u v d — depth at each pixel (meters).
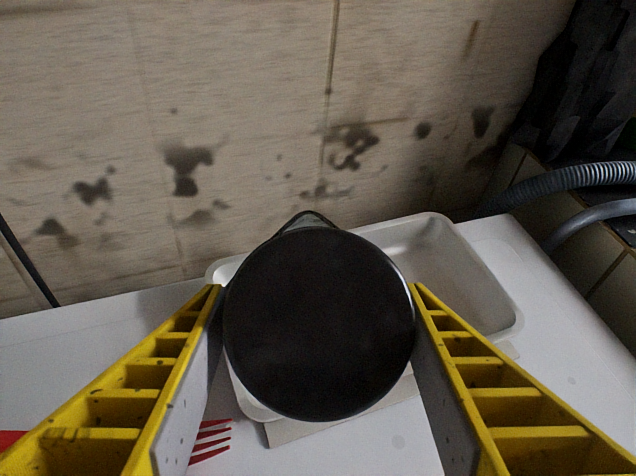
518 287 0.411
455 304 0.386
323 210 0.512
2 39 0.289
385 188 0.520
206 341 0.095
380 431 0.314
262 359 0.095
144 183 0.408
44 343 0.340
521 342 0.371
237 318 0.095
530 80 0.470
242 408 0.285
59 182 0.378
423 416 0.323
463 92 0.452
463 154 0.521
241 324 0.095
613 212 0.411
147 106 0.356
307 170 0.460
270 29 0.343
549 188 0.446
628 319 0.418
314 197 0.492
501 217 0.476
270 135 0.415
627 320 0.419
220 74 0.357
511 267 0.427
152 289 0.383
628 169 0.428
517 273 0.423
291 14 0.340
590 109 0.433
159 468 0.065
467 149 0.517
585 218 0.423
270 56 0.359
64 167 0.370
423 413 0.325
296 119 0.411
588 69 0.405
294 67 0.373
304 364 0.095
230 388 0.328
